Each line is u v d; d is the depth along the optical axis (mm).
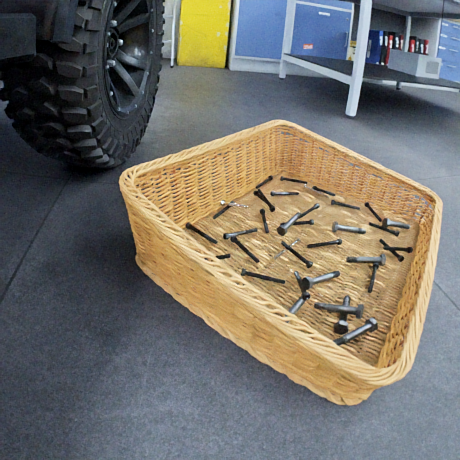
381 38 3037
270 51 2913
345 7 2886
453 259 496
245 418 241
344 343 346
